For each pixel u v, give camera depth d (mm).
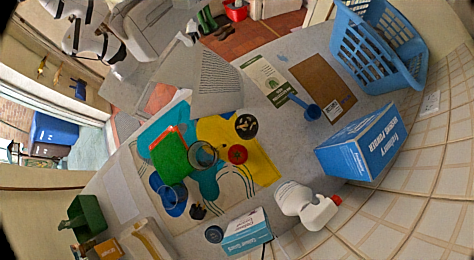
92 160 1393
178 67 278
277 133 422
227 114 441
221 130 432
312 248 226
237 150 370
